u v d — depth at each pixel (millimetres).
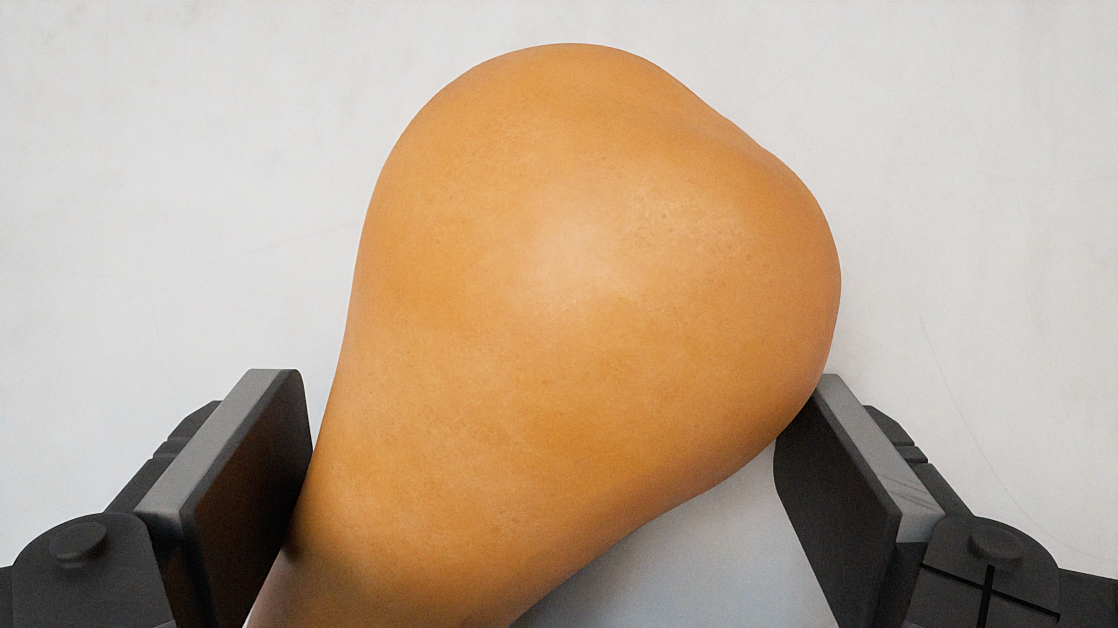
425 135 86
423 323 81
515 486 84
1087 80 146
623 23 153
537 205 75
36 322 145
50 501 137
